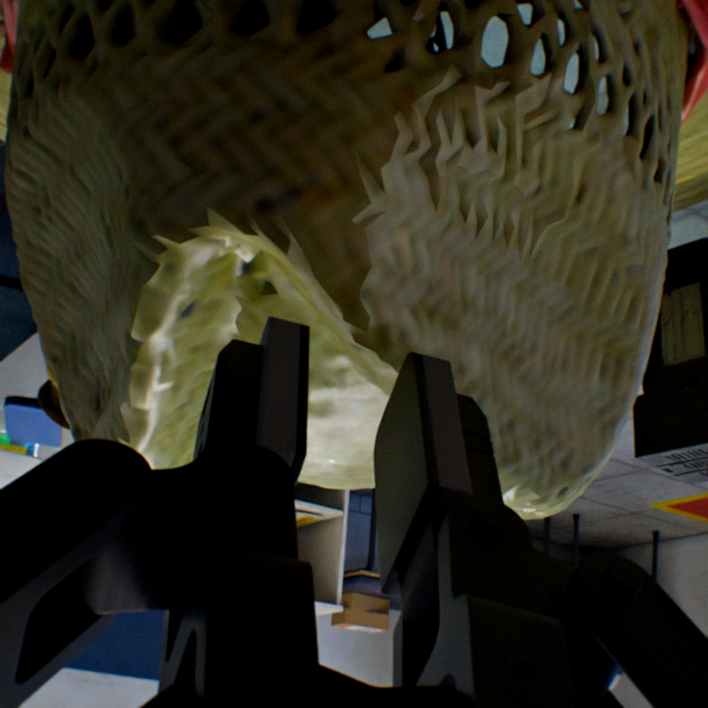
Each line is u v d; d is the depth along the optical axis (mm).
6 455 884
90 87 204
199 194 187
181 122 190
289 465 158
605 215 227
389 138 192
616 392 250
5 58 300
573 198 222
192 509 147
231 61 191
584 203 223
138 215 192
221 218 187
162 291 197
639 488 4335
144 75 196
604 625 148
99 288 233
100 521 133
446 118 197
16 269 1663
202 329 211
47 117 221
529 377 232
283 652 118
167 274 195
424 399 178
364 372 225
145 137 193
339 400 233
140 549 142
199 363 220
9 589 121
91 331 246
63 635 143
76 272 243
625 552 5266
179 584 148
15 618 124
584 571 153
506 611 134
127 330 206
